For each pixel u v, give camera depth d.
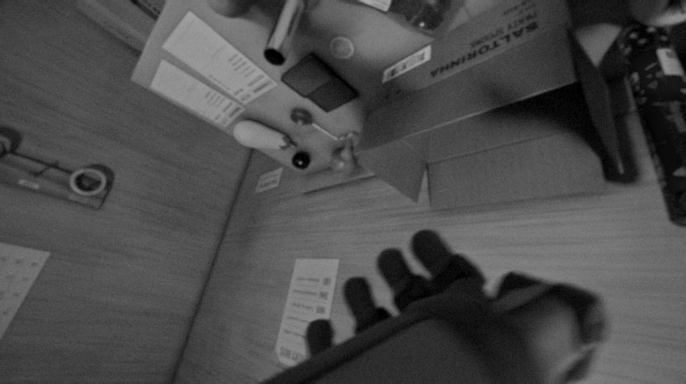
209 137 1.527
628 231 0.430
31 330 0.977
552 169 0.503
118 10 1.139
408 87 0.494
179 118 1.435
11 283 0.961
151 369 1.191
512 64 0.357
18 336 0.955
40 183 1.037
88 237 1.119
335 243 0.869
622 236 0.432
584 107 0.493
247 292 1.103
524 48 0.362
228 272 1.281
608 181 0.471
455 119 0.362
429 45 0.500
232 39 0.572
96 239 1.135
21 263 0.984
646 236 0.415
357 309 0.119
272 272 1.040
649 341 0.374
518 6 0.398
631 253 0.418
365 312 0.118
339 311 0.752
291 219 1.095
